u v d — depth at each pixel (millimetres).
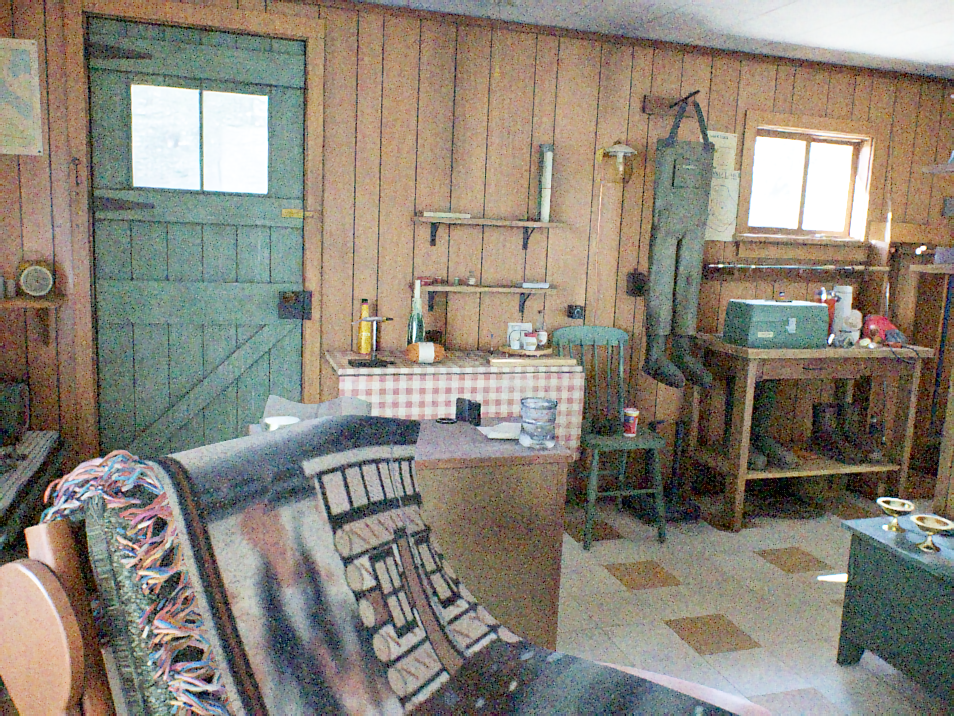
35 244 2939
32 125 2874
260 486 1026
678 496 3694
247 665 931
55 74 2872
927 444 4405
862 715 2167
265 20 3038
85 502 909
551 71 3424
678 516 3583
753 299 3915
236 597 951
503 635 1282
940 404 4388
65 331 3015
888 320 4187
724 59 3662
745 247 3824
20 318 2962
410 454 1370
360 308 3339
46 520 968
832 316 3635
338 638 1041
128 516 863
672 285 3548
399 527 1249
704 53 3614
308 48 3109
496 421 1947
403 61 3232
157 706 874
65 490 924
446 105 3312
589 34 3437
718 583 2966
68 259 2979
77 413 3060
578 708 1106
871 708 2201
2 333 2952
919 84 4009
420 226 3360
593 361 3705
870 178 3992
